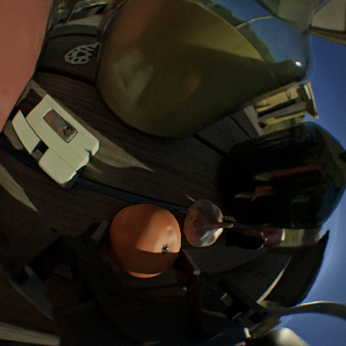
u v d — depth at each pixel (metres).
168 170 0.159
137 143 0.141
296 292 0.338
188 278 0.079
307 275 0.380
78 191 0.101
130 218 0.088
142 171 0.140
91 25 0.101
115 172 0.124
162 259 0.088
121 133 0.132
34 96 0.071
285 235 2.856
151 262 0.081
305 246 0.642
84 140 0.092
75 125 0.087
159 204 0.610
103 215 0.110
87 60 0.108
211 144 0.216
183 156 0.175
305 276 0.397
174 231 0.102
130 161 0.134
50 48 0.059
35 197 0.074
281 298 0.458
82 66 0.107
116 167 0.125
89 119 0.114
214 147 0.223
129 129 0.138
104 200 0.113
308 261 0.491
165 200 0.151
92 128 0.115
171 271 0.139
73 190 0.098
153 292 0.113
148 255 0.080
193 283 0.073
